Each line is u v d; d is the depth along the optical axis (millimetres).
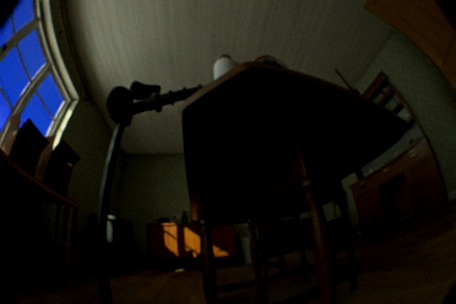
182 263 2544
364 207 1657
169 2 1047
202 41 1532
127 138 2871
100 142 2193
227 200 700
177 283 1398
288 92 263
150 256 2152
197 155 427
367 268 720
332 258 212
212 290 493
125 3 897
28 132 456
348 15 1093
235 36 1516
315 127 364
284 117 324
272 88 254
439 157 722
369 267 716
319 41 1526
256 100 277
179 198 3174
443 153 653
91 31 1000
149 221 2810
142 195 3025
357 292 485
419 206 817
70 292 441
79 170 1589
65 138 1274
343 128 376
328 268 206
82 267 1159
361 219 1672
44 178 643
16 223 364
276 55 1761
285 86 251
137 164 3319
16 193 449
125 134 2755
